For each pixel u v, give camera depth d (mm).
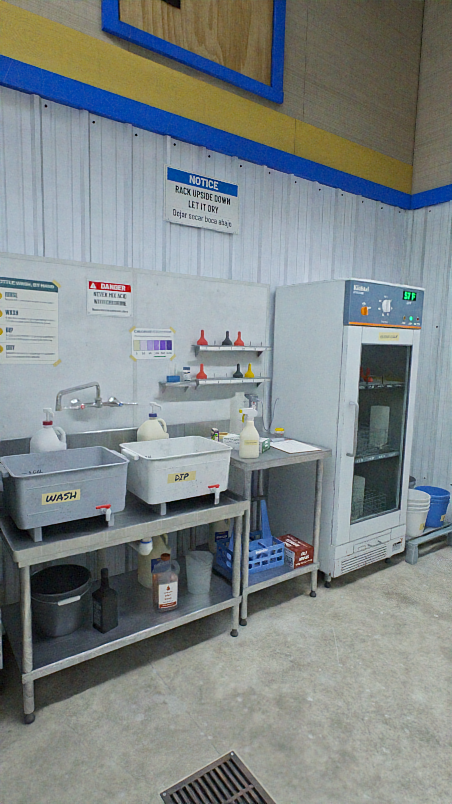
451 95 3488
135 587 2412
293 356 2964
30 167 2197
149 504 2247
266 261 3063
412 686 2063
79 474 1896
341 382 2655
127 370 2567
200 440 2579
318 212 3275
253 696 1980
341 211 3403
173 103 2540
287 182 3084
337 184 3294
